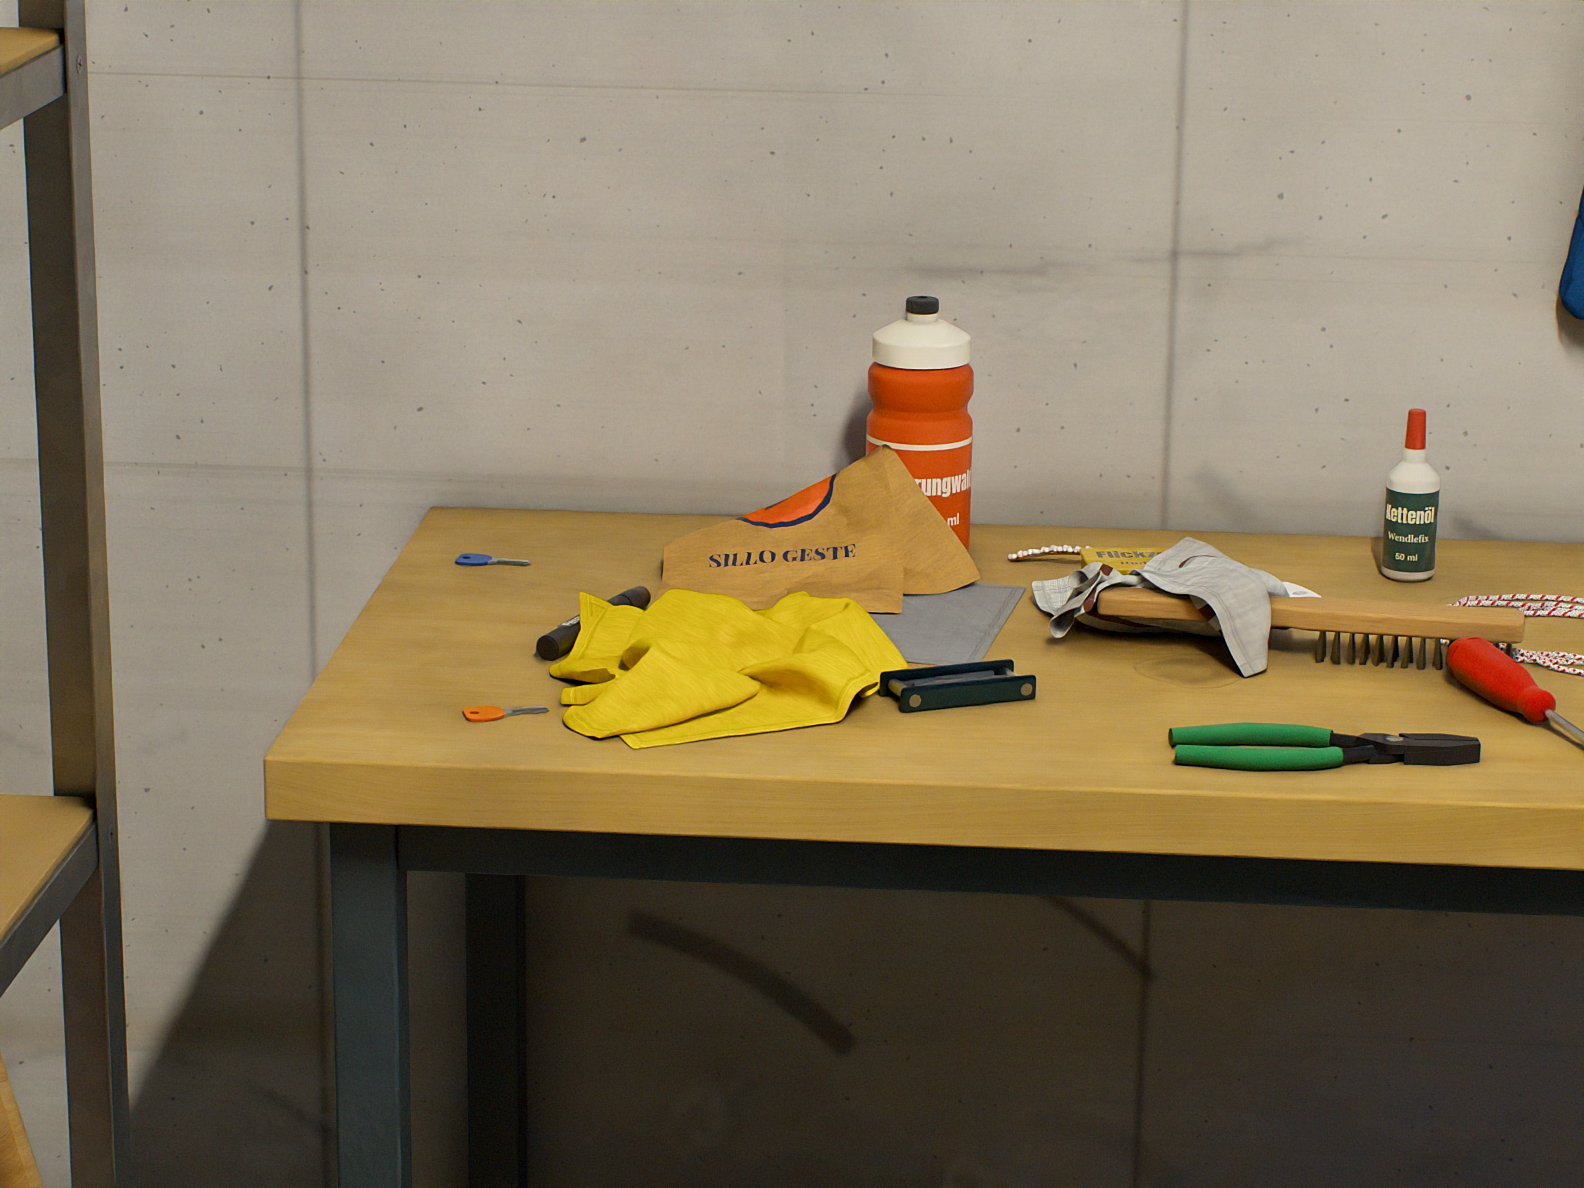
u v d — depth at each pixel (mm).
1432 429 2653
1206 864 2192
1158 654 2388
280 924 2828
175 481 2736
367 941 2241
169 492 2738
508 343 2687
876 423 2568
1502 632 2341
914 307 2555
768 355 2675
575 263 2667
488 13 2621
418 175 2658
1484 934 2756
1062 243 2636
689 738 2208
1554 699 2253
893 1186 2849
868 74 2613
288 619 2759
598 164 2645
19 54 1829
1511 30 2570
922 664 2360
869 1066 2823
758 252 2654
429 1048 2847
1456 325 2630
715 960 2809
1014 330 2656
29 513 2751
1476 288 2622
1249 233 2623
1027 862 2200
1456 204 2607
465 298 2680
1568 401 2639
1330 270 2626
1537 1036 2775
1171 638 2422
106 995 2040
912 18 2600
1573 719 2269
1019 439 2678
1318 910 2760
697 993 2817
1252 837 2137
